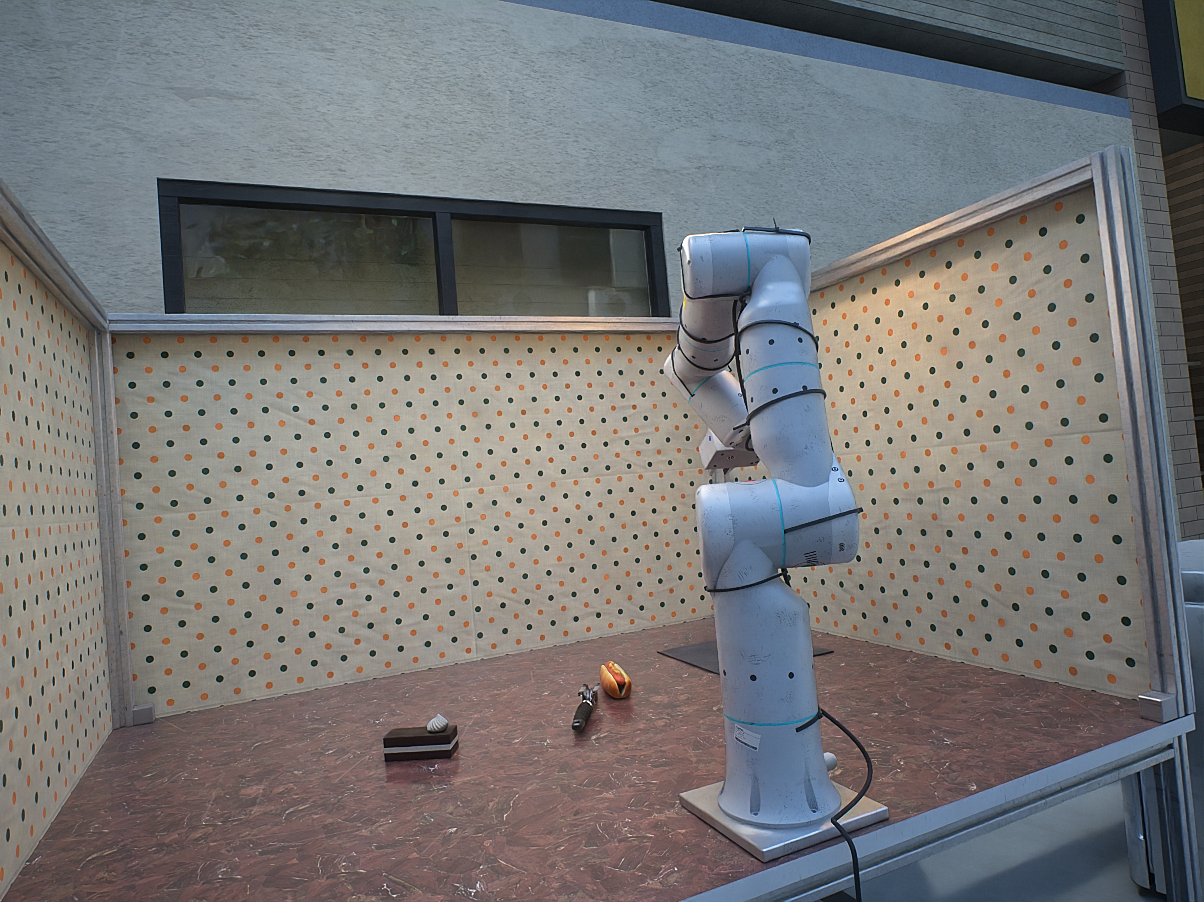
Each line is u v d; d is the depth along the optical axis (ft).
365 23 7.256
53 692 4.049
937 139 10.294
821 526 3.126
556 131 7.991
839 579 6.399
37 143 6.105
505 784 3.862
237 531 6.015
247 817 3.716
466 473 6.806
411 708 5.382
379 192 7.200
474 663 6.605
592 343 7.411
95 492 5.473
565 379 7.266
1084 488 4.445
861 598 6.176
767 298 3.471
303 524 6.219
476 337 6.936
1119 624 4.307
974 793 3.294
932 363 5.387
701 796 3.400
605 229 8.734
